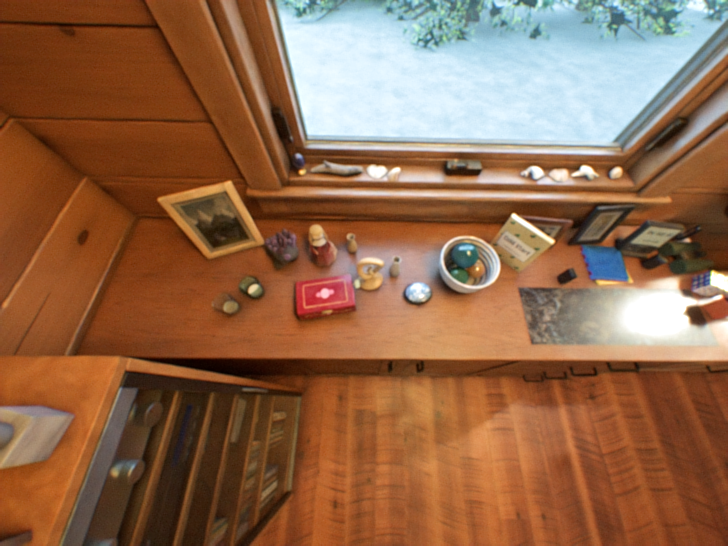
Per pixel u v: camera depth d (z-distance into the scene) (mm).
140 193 887
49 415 347
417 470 1437
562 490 1414
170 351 792
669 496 1414
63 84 580
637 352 822
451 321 851
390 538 1317
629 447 1505
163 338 808
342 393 1590
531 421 1549
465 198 853
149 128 674
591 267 928
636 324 858
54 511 331
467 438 1506
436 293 891
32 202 693
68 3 461
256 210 965
